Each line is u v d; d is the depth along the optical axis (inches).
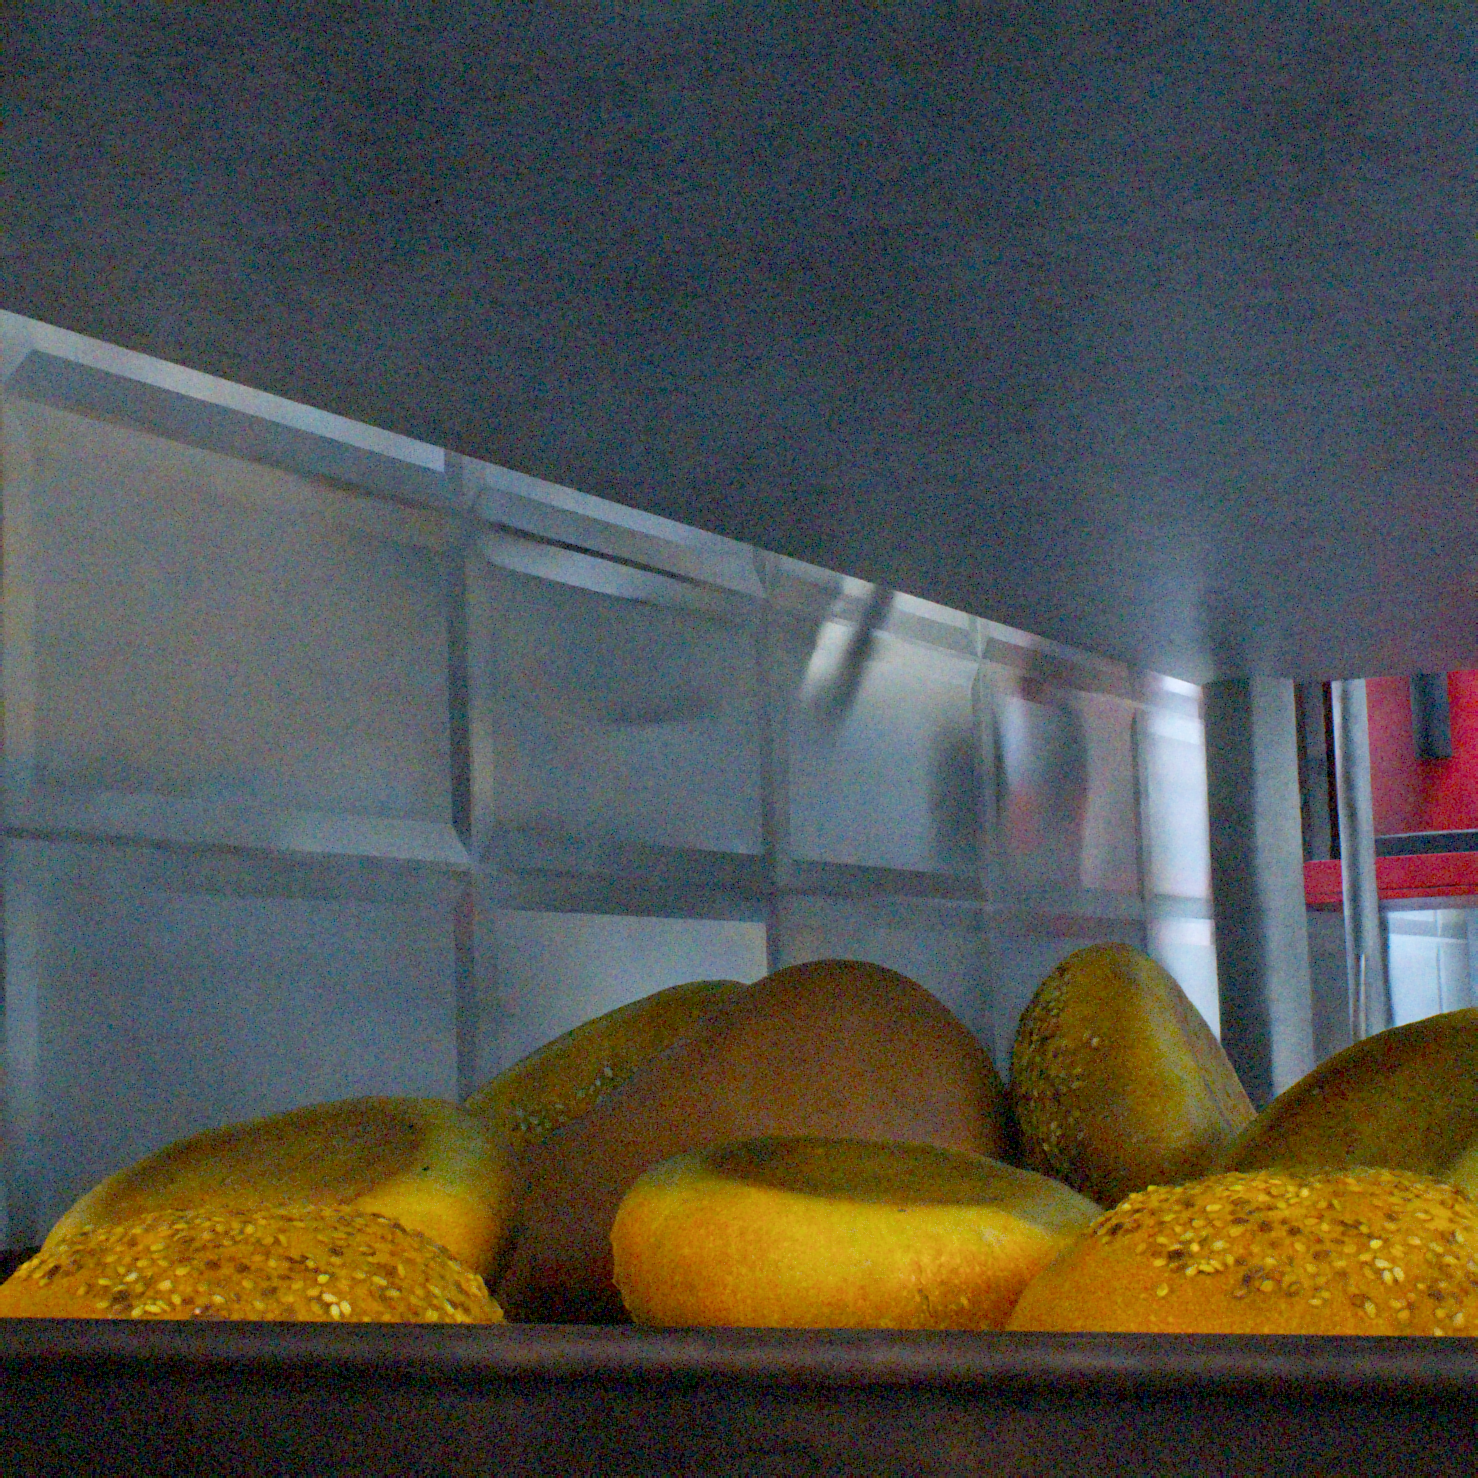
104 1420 12.95
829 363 25.92
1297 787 50.58
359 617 30.75
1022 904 47.83
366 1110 18.38
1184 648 46.20
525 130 19.07
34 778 25.85
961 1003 45.09
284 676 29.43
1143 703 54.39
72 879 26.21
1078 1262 14.51
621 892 35.48
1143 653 46.65
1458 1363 10.23
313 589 30.02
